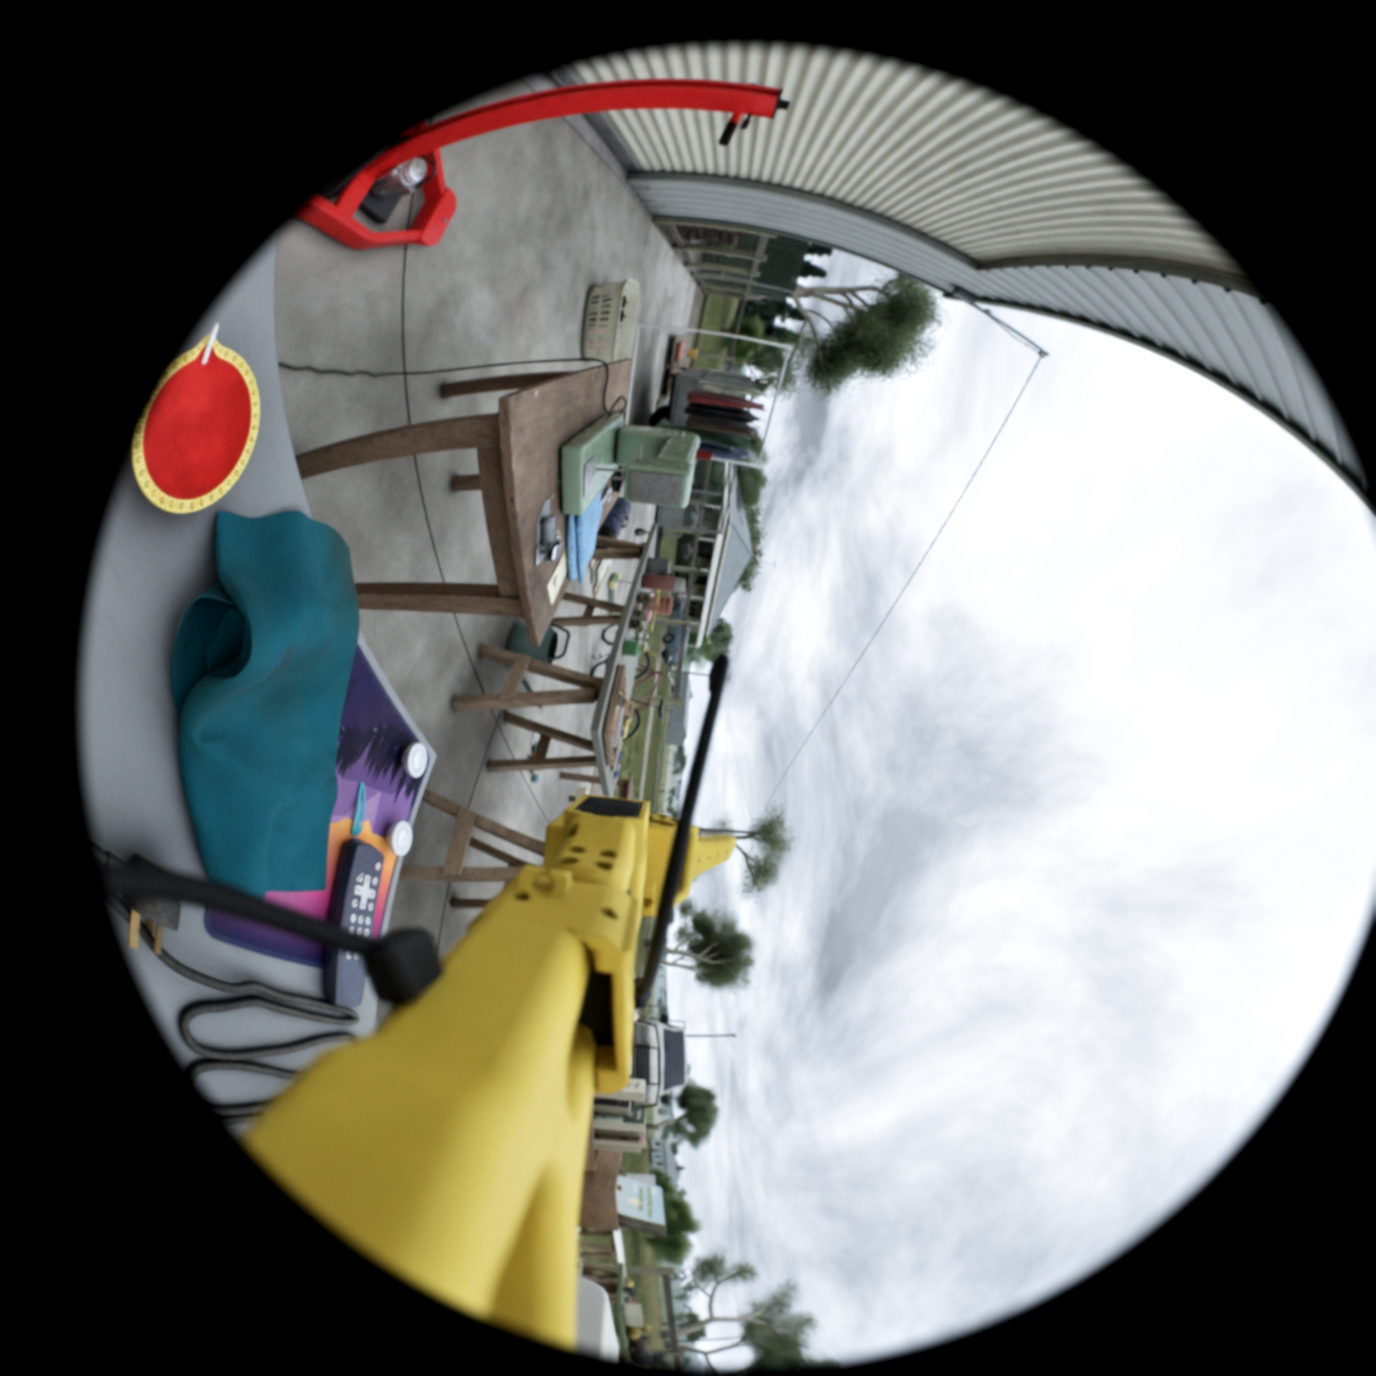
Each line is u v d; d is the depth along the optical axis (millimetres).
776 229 1791
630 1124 748
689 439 893
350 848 206
